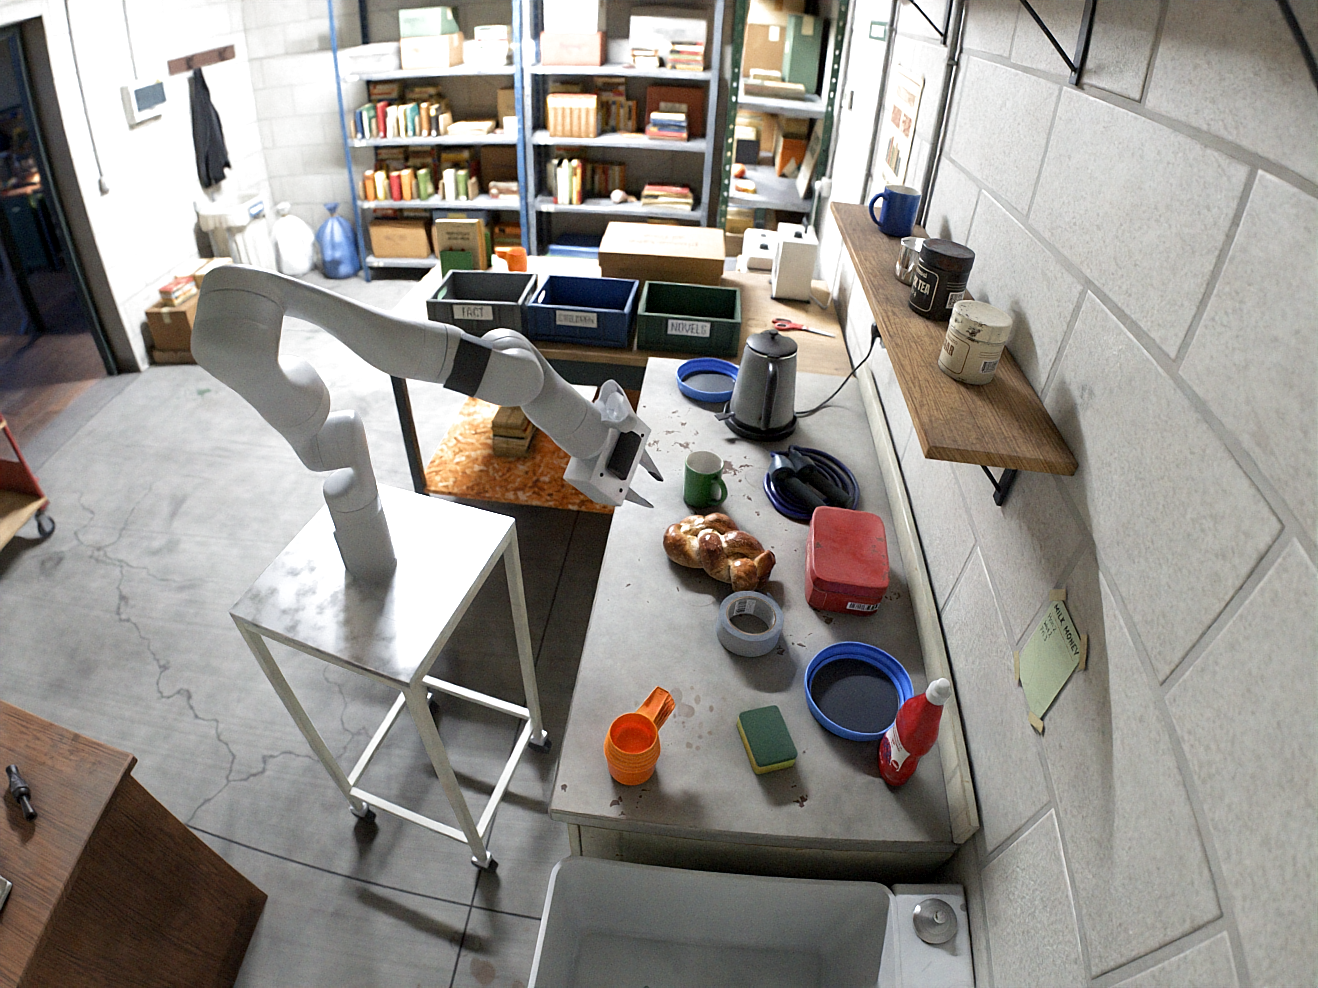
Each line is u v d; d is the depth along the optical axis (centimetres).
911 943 77.9
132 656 203.1
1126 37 59.1
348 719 194.2
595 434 89.7
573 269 247.6
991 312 83.9
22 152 484.6
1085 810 60.9
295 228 441.1
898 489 137.9
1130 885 49.8
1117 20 60.3
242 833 161.6
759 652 111.0
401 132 379.6
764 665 110.3
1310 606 36.0
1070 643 70.4
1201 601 49.2
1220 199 47.4
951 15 118.7
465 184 401.3
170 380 345.8
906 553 127.6
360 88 400.3
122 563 236.4
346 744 187.5
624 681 107.3
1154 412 59.0
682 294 211.9
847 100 223.9
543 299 209.2
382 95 387.7
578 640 222.7
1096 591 67.1
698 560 124.1
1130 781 54.4
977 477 105.0
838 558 119.0
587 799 91.3
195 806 165.5
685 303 213.8
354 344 69.2
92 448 294.7
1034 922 64.3
